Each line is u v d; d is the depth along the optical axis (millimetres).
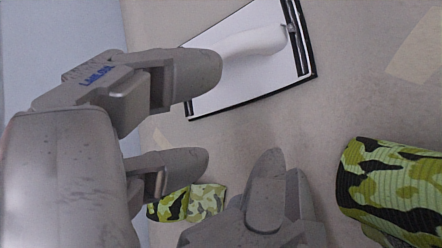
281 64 268
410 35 165
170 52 154
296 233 75
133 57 149
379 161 145
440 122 155
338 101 208
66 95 121
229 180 324
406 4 167
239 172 312
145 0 516
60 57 529
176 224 400
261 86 291
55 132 96
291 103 259
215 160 352
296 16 252
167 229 416
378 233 161
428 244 131
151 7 500
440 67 155
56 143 92
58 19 552
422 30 161
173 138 433
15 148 91
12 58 504
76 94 121
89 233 68
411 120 163
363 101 187
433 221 127
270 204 89
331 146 208
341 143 200
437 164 133
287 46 262
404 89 166
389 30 174
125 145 508
